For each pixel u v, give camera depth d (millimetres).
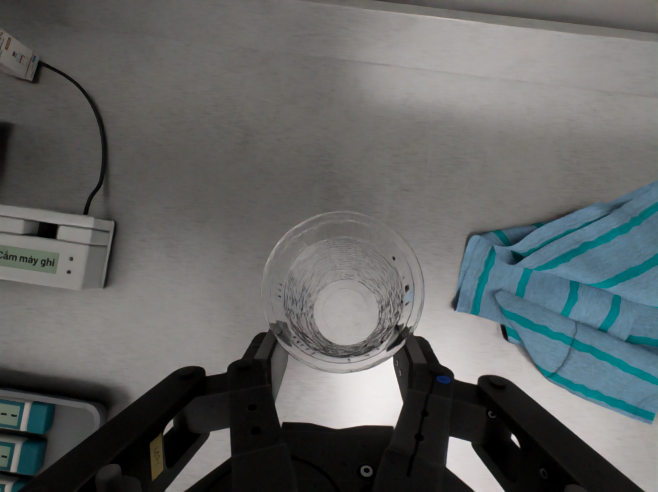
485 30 320
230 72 399
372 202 385
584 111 385
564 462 78
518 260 373
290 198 388
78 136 399
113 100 400
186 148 395
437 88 391
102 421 364
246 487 63
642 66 338
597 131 383
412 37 343
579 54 334
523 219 380
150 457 91
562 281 370
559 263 355
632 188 379
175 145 395
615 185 379
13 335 387
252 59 399
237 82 398
